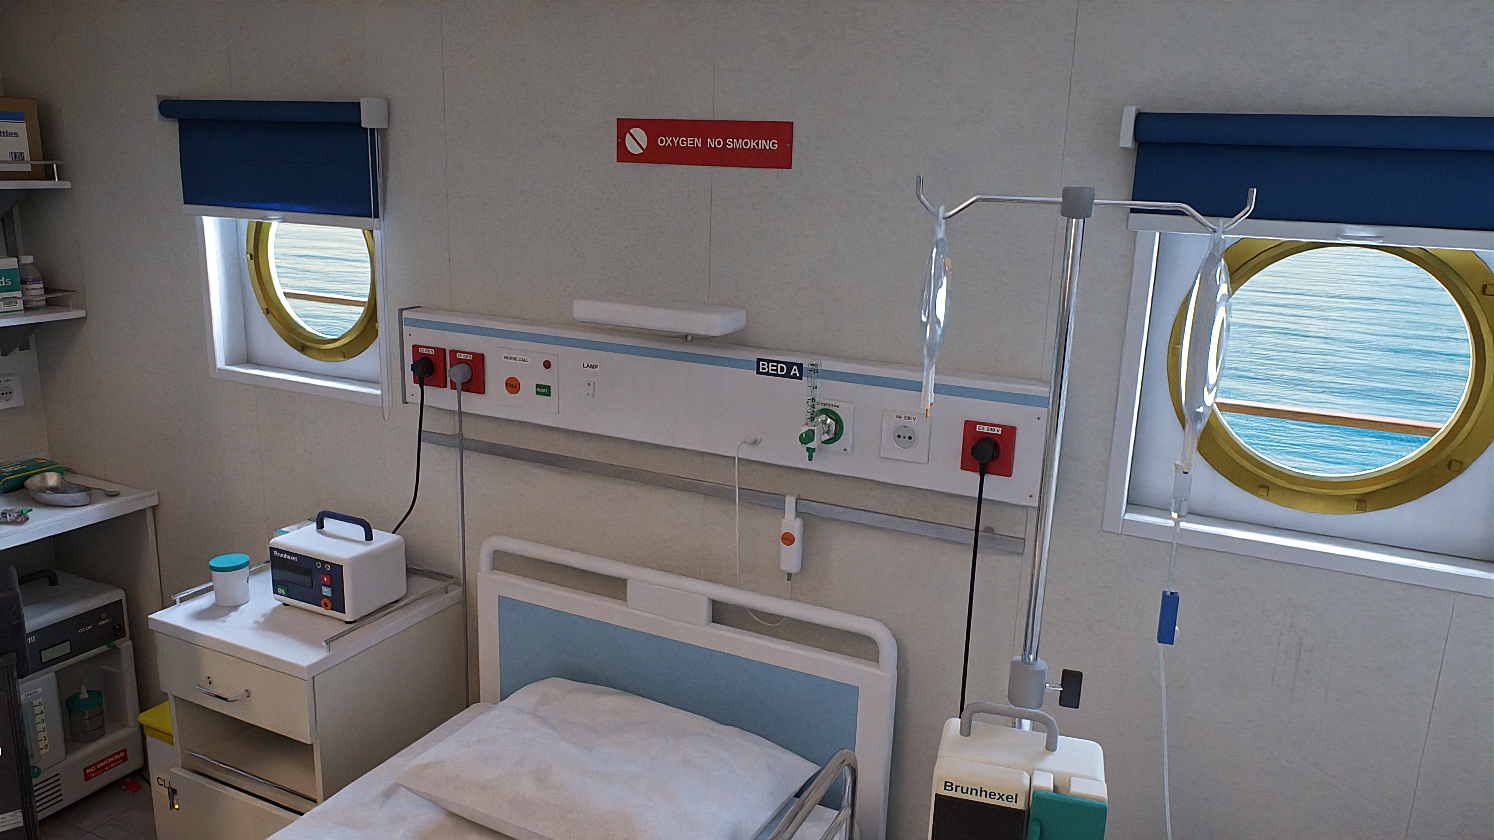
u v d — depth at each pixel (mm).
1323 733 1657
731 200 1918
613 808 1650
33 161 2623
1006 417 1716
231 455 2659
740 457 1949
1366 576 1583
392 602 2284
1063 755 1114
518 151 2099
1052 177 1668
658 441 2019
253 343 2666
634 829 1618
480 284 2207
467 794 1744
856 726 1899
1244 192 1534
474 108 2124
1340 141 1441
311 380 2494
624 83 1965
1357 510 1645
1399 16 1431
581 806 1663
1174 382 1725
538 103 2056
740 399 1923
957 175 1732
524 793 1705
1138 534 1715
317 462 2528
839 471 1865
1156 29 1562
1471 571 1531
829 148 1818
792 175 1857
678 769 1724
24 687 2640
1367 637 1602
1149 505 1786
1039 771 1083
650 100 1949
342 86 2262
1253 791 1722
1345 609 1608
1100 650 1786
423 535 2423
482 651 2267
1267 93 1517
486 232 2173
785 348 1930
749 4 1829
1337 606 1612
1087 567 1767
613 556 2197
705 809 1663
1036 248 1700
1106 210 1643
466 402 2209
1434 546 1614
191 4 2408
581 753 1757
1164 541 1701
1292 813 1702
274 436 2576
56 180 2680
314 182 2321
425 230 2242
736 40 1852
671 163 1953
